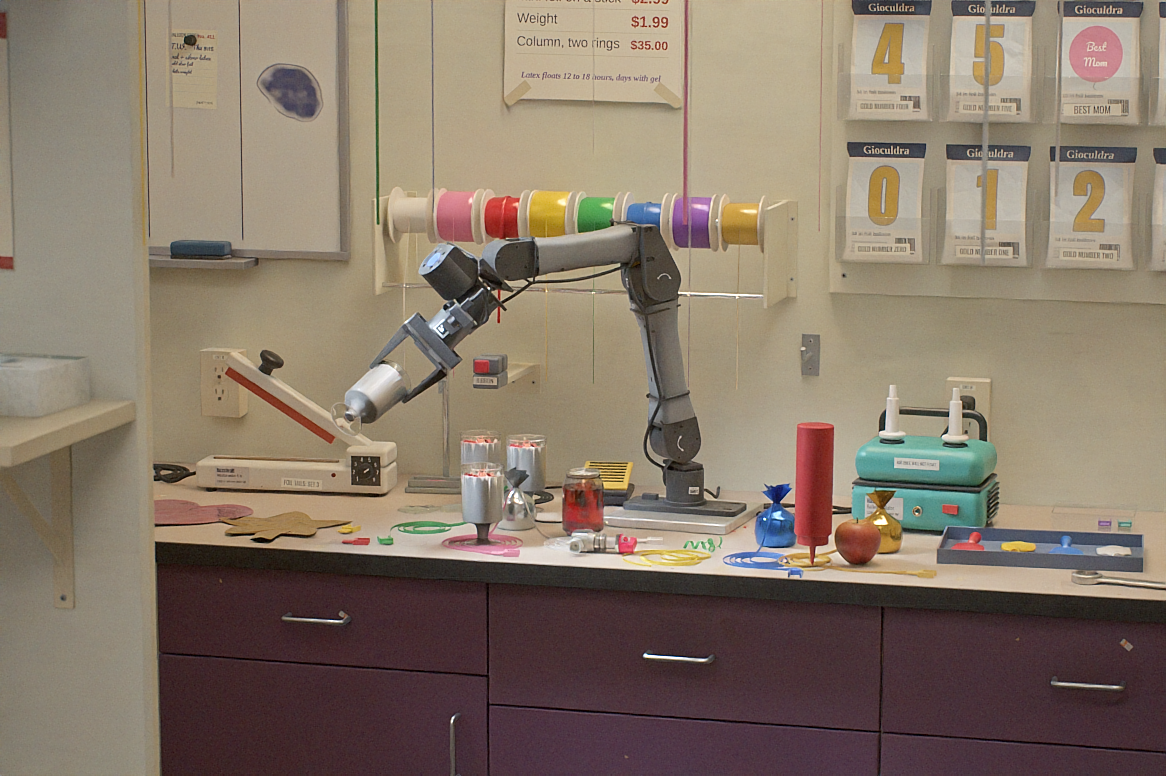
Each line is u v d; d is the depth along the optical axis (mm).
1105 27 4355
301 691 4231
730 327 4612
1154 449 4463
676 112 4583
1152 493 4474
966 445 4282
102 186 2989
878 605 3951
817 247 4556
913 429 4559
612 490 4504
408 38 4682
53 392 2926
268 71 4741
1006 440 4522
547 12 4609
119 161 2980
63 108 2988
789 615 4018
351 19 4702
